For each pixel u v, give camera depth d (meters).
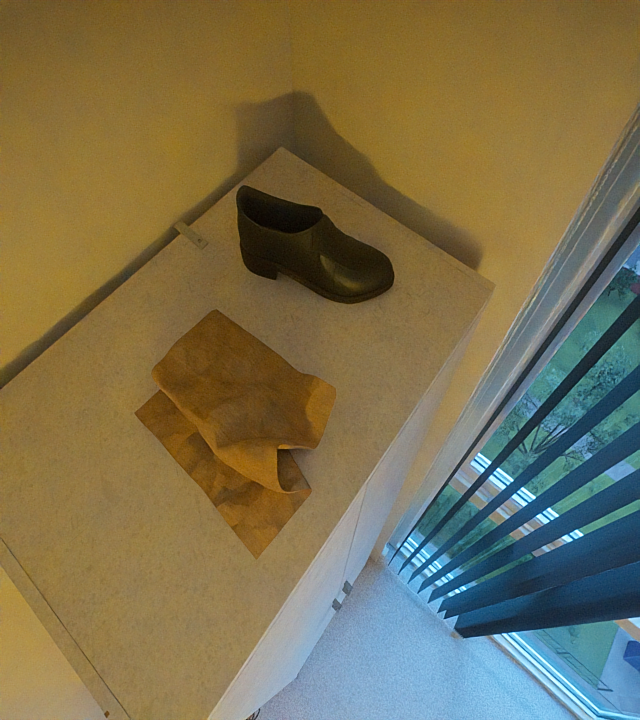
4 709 0.836
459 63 0.463
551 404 0.725
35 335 0.497
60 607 0.376
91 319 0.508
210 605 0.378
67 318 0.521
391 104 0.548
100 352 0.489
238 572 0.390
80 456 0.436
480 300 0.526
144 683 0.353
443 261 0.553
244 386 0.452
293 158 0.636
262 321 0.509
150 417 0.443
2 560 0.392
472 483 1.264
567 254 0.621
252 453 0.378
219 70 0.523
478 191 0.541
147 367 0.481
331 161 0.681
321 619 1.159
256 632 0.369
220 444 0.406
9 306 0.456
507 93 0.449
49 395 0.465
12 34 0.349
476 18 0.426
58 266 0.478
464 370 0.780
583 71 0.395
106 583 0.385
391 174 0.617
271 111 0.629
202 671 0.357
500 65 0.438
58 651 0.895
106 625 0.371
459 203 0.571
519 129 0.463
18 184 0.406
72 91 0.404
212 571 0.390
